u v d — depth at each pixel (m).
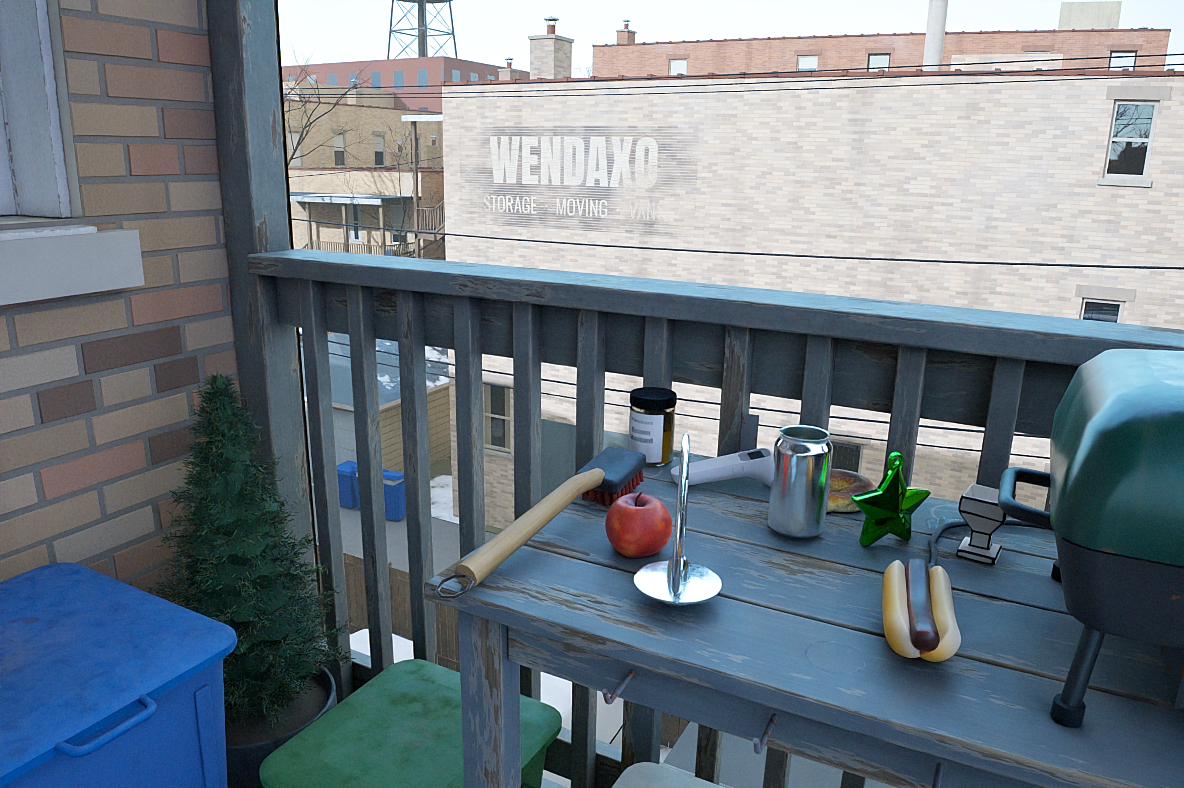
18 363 1.350
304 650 1.467
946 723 0.646
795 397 1.239
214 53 1.564
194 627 1.164
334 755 1.177
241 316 1.700
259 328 1.683
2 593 1.228
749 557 0.920
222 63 1.560
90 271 1.393
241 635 1.431
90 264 1.391
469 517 1.546
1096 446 0.599
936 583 0.781
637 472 1.071
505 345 1.461
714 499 1.078
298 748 1.193
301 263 1.551
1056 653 0.741
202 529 1.417
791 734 0.737
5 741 0.917
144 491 1.598
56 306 1.397
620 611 0.805
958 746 0.626
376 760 1.170
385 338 1.587
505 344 1.461
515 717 0.913
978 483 1.109
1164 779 0.582
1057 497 0.626
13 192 1.457
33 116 1.385
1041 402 1.083
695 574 0.832
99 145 1.416
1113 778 0.584
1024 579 0.878
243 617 1.437
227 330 1.716
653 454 1.179
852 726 0.664
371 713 1.271
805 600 0.830
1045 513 0.695
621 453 1.089
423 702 1.301
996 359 1.063
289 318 1.696
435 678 1.365
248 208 1.617
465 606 0.832
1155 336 0.992
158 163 1.521
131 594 1.248
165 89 1.508
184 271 1.605
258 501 1.476
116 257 1.431
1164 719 0.649
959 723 0.646
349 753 1.182
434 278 1.414
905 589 0.781
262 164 1.617
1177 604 0.588
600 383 1.367
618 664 0.808
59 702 0.987
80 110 1.377
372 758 1.174
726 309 1.185
